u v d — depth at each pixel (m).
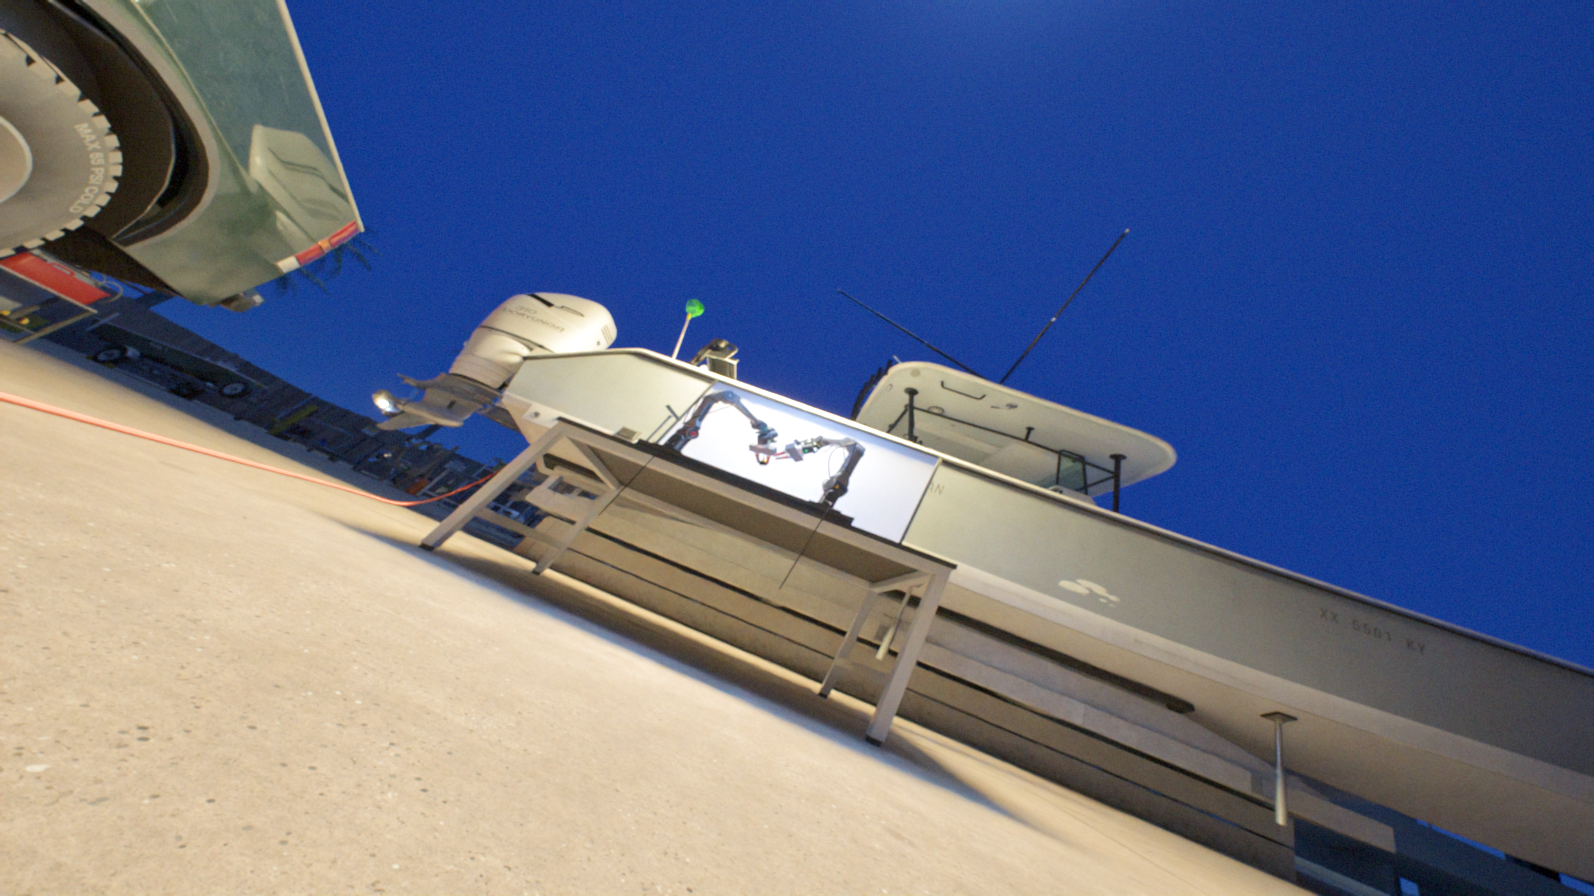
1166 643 2.713
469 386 3.477
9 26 1.042
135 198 1.423
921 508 3.017
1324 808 2.605
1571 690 2.742
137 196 1.421
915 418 5.392
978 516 3.015
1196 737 2.782
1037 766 3.004
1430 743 2.557
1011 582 2.825
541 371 3.315
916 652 1.353
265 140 1.510
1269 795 2.574
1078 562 2.910
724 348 4.020
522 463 1.583
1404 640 2.811
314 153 1.706
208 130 1.325
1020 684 2.810
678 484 1.906
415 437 8.503
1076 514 3.070
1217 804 2.984
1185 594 2.857
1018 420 4.675
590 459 1.983
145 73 1.153
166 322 10.773
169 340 10.985
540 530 3.546
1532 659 2.811
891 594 3.115
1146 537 3.024
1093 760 3.053
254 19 1.225
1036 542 2.955
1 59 0.947
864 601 2.216
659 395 3.304
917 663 4.978
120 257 1.887
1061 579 2.852
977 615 3.037
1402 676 2.707
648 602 3.331
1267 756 3.049
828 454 2.728
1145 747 2.687
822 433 2.810
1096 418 4.197
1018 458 5.131
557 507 3.147
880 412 5.590
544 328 3.613
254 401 13.182
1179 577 2.907
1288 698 2.621
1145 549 2.983
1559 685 2.750
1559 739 2.615
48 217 1.236
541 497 3.176
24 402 0.989
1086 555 2.936
